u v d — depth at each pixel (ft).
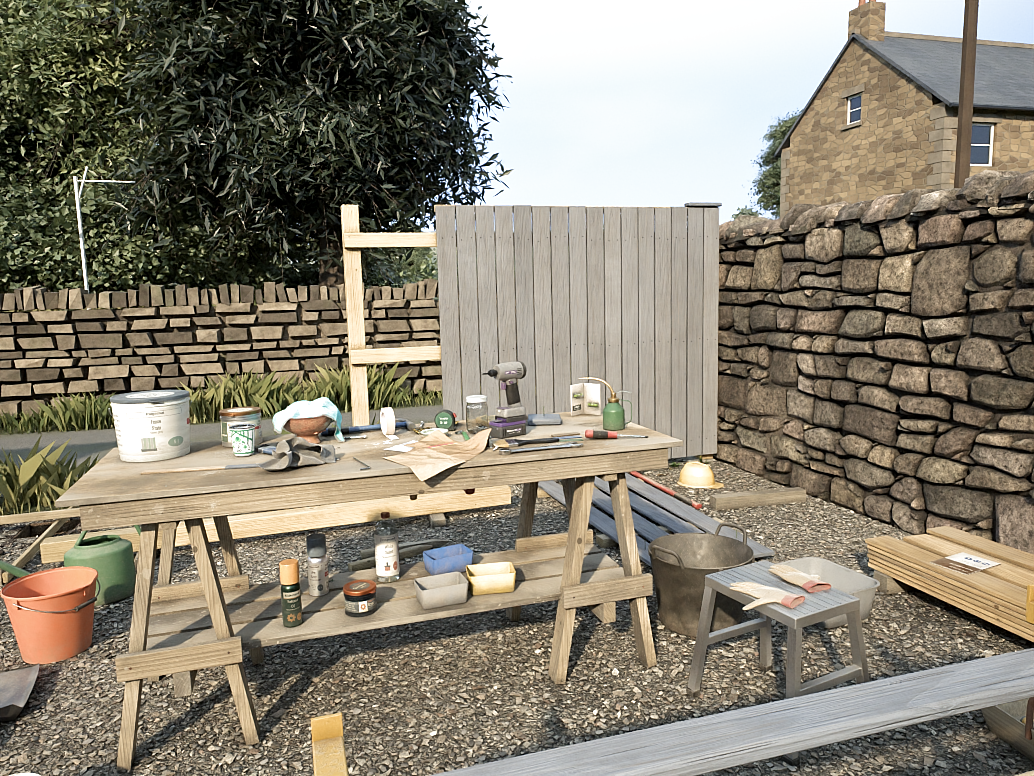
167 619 7.760
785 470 15.748
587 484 7.897
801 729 3.067
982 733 7.063
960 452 11.724
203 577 6.833
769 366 16.214
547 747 7.000
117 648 9.231
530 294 16.150
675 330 17.312
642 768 2.844
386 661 8.692
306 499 6.853
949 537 10.583
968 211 11.243
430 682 8.193
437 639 9.198
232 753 7.044
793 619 6.633
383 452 7.750
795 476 15.464
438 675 8.298
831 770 6.565
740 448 17.538
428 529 13.437
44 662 8.844
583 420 9.316
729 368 17.646
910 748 6.850
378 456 7.567
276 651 9.000
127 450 7.583
